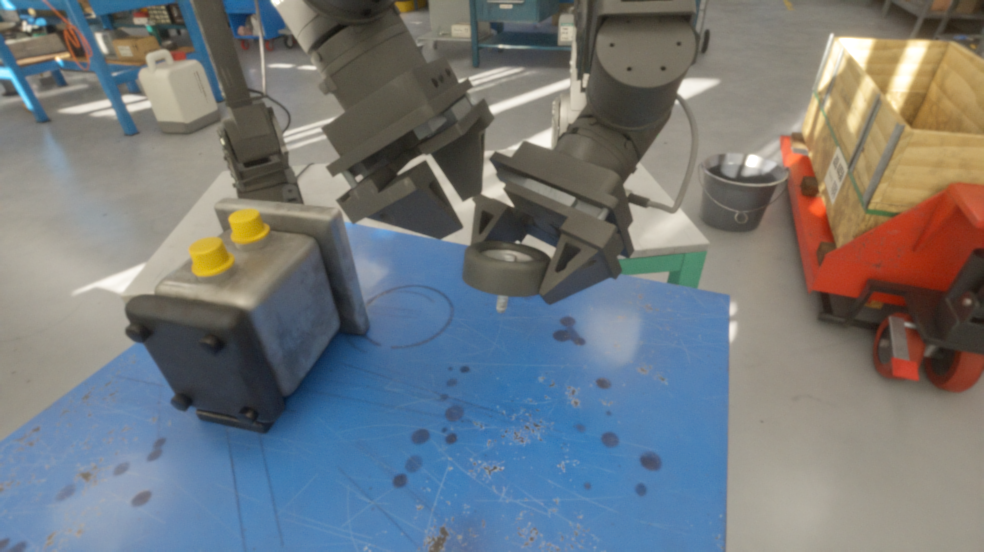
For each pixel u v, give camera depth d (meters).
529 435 0.348
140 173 2.691
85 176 2.689
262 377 0.325
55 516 0.312
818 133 1.956
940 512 1.033
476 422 0.358
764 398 1.293
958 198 1.113
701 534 0.288
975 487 1.073
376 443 0.347
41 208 2.387
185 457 0.344
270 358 0.338
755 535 1.011
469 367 0.403
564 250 0.308
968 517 1.022
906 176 1.229
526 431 0.351
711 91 3.501
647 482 0.315
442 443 0.345
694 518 0.295
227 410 0.346
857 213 1.370
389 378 0.397
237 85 0.702
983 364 1.177
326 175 0.997
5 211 2.376
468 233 0.790
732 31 5.199
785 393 1.304
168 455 0.345
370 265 0.529
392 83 0.246
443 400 0.376
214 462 0.340
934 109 1.922
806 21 5.508
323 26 0.251
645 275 1.753
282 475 0.329
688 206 2.150
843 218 1.473
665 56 0.279
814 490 1.084
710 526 0.291
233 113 0.710
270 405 0.338
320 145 2.928
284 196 0.811
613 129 0.322
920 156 1.195
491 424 0.357
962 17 4.380
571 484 0.316
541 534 0.291
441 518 0.302
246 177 0.785
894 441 1.174
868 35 4.810
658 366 0.396
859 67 1.652
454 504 0.309
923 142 1.177
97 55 2.932
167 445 0.352
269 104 3.664
